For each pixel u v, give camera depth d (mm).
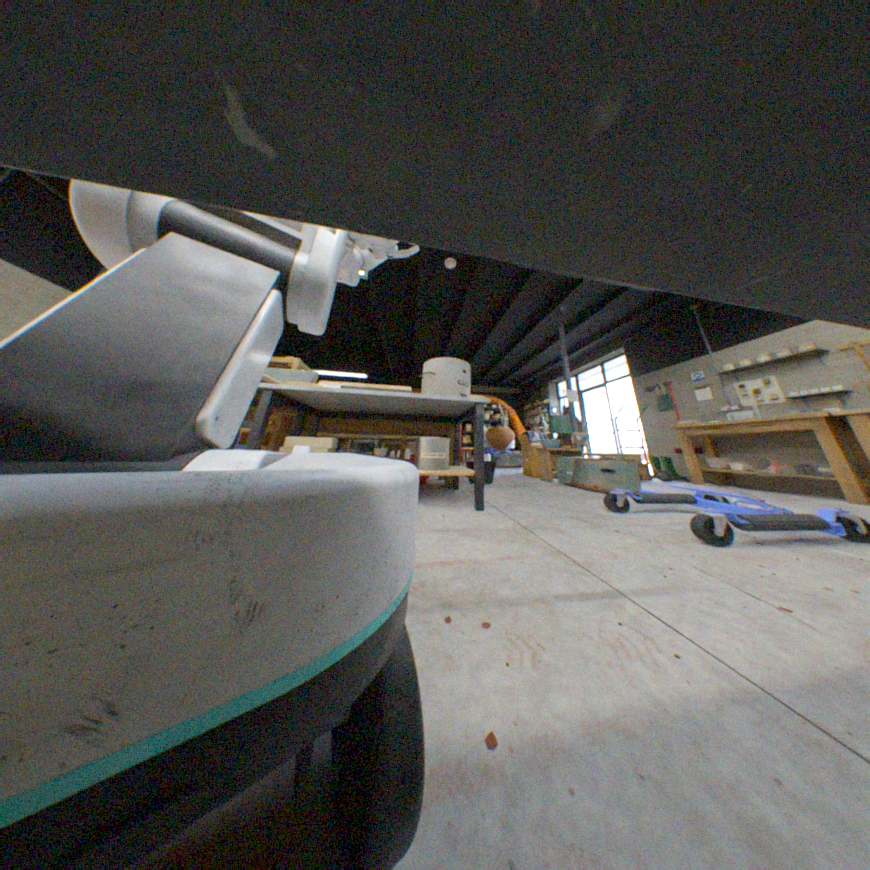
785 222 57
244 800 184
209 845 163
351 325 3606
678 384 2865
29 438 121
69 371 143
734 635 365
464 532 797
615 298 2690
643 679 290
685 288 81
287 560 123
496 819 177
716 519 742
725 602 448
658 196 52
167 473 118
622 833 172
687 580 523
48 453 122
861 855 165
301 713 116
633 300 2865
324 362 5208
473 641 342
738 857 163
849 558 660
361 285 2714
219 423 190
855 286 78
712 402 2522
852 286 78
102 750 82
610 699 266
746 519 766
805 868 159
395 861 135
